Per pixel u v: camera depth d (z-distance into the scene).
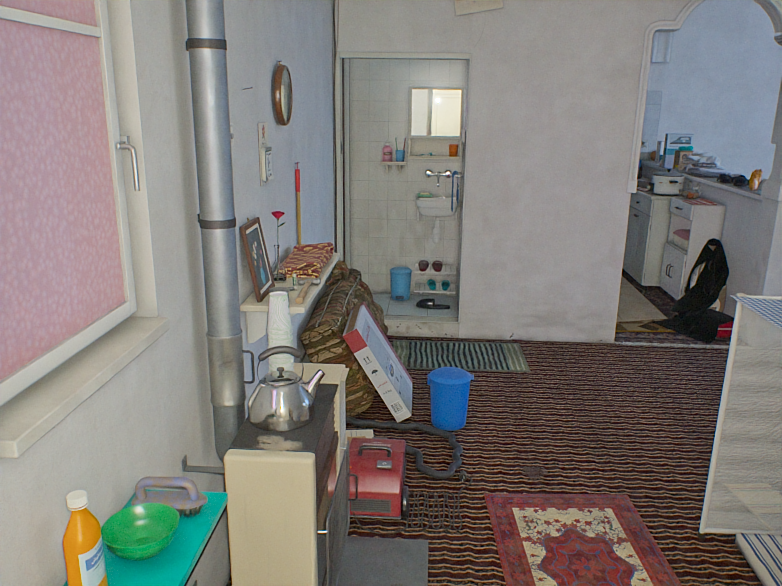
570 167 4.426
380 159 5.177
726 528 2.683
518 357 4.451
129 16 1.477
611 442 3.352
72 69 1.341
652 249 5.992
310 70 3.581
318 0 3.754
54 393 1.231
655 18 4.144
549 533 2.627
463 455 3.208
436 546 2.548
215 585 2.206
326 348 3.445
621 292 5.990
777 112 4.539
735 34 7.143
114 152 1.506
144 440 1.615
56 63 1.284
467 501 2.838
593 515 2.745
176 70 1.742
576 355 4.507
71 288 1.363
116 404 1.464
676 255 5.676
